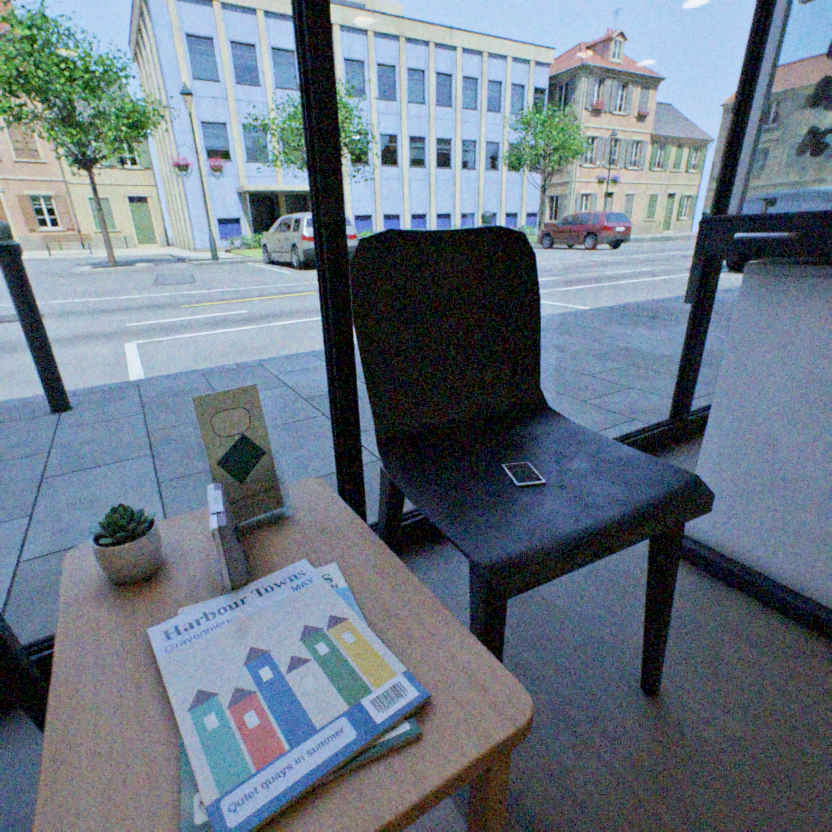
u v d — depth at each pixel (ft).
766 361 3.384
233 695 1.516
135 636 1.806
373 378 2.839
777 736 2.736
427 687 1.566
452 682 1.580
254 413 2.445
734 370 3.581
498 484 2.607
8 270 7.432
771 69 2.908
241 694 1.519
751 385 3.503
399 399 2.976
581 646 3.356
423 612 1.877
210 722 1.434
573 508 2.329
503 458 2.908
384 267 2.799
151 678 1.630
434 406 3.130
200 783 1.275
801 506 3.401
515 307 3.236
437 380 3.124
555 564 1.992
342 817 1.224
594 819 2.380
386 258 2.797
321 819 1.221
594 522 2.204
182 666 1.625
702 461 3.955
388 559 2.189
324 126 2.912
